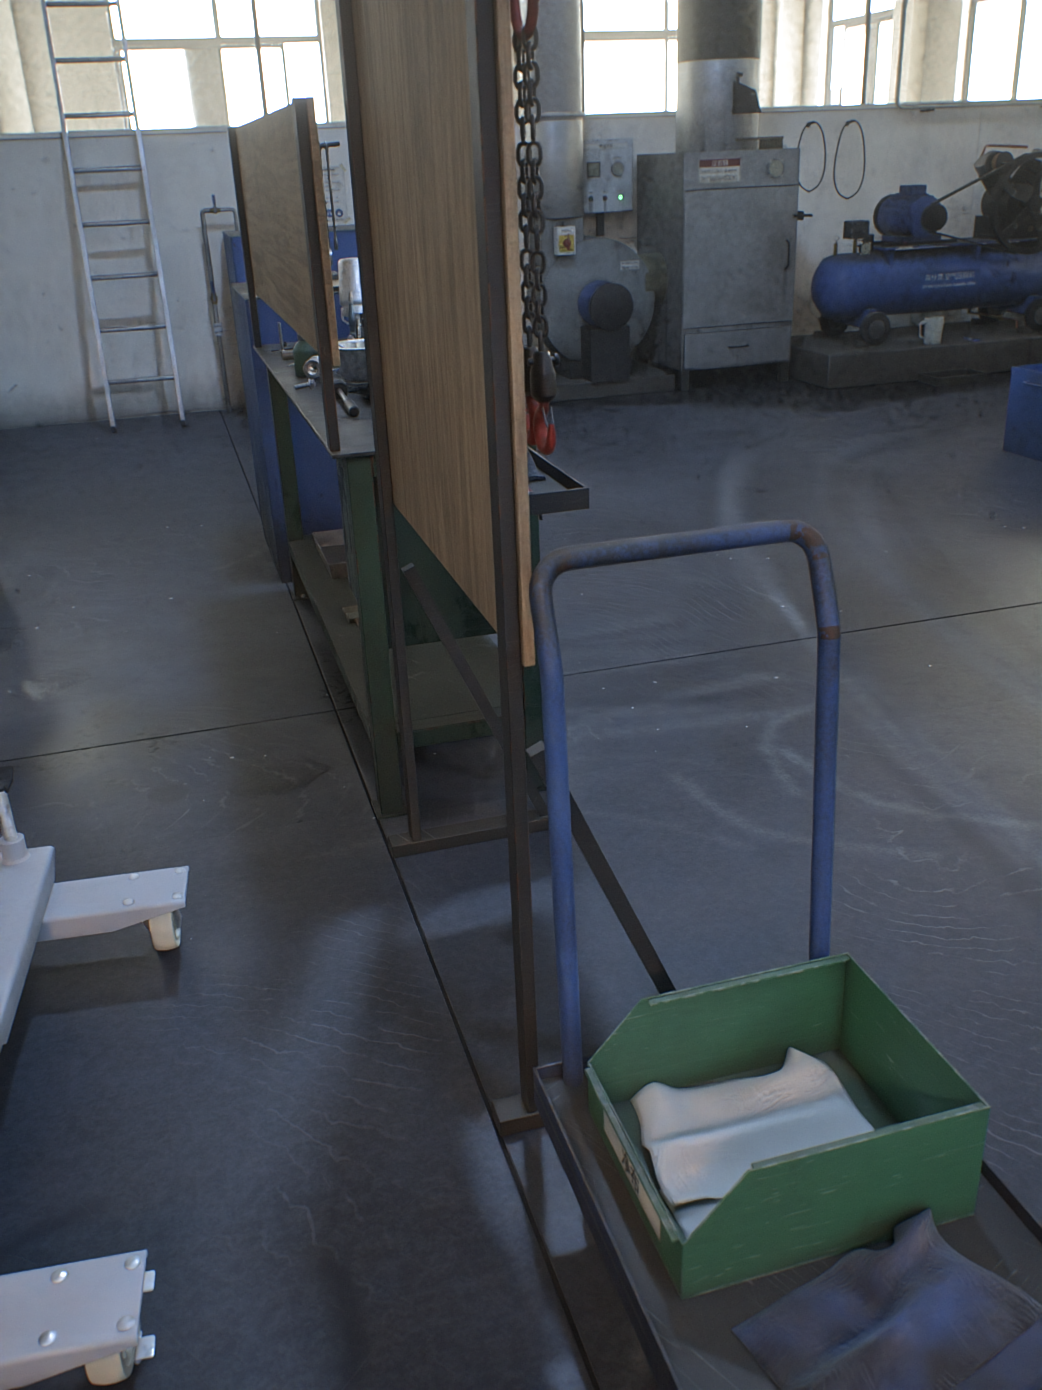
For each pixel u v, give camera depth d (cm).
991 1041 196.7
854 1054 160.7
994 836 254.2
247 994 215.5
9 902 208.9
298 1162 178.7
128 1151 182.1
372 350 214.8
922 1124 130.5
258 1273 161.1
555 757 144.3
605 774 286.4
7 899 209.8
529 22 132.0
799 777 281.3
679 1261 128.9
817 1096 154.8
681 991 152.9
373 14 178.8
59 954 228.8
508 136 127.5
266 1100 190.9
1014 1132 178.6
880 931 225.3
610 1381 144.9
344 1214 169.6
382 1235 166.0
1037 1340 124.2
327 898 242.7
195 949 228.6
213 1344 151.6
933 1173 134.1
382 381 217.4
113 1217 170.6
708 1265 129.3
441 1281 158.8
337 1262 162.2
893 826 259.6
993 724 302.6
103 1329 136.7
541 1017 206.7
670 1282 132.4
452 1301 155.9
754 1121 148.9
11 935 199.8
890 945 221.3
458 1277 159.3
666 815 267.7
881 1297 127.8
